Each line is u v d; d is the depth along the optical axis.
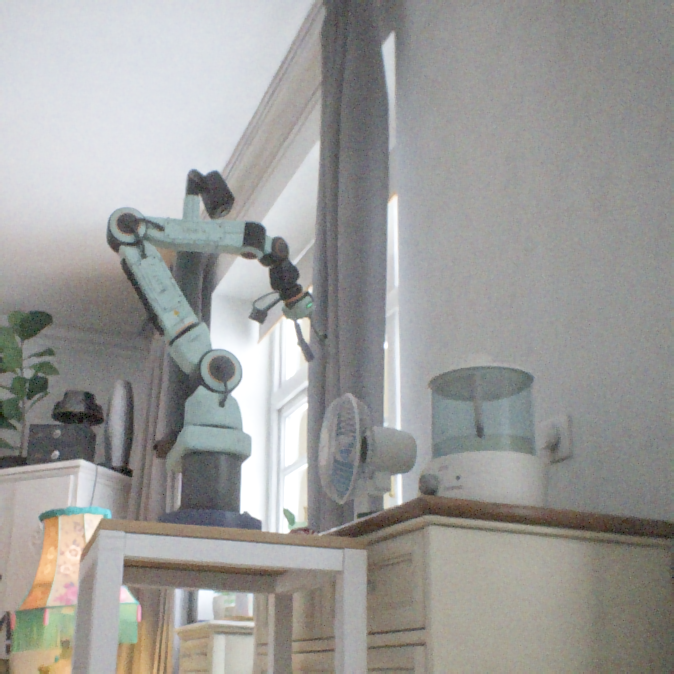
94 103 3.393
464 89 2.112
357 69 2.401
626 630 1.252
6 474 4.408
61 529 3.659
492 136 1.966
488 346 1.887
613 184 1.556
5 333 4.973
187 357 1.458
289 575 1.509
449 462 1.359
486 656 1.181
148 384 4.381
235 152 3.655
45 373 4.896
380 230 2.298
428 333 2.152
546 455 1.611
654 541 1.291
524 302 1.777
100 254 4.591
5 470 4.409
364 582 1.254
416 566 1.229
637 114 1.516
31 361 5.489
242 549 1.229
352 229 2.269
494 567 1.217
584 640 1.229
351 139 2.338
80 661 1.479
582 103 1.666
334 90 2.474
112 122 3.504
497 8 2.006
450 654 1.167
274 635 1.562
